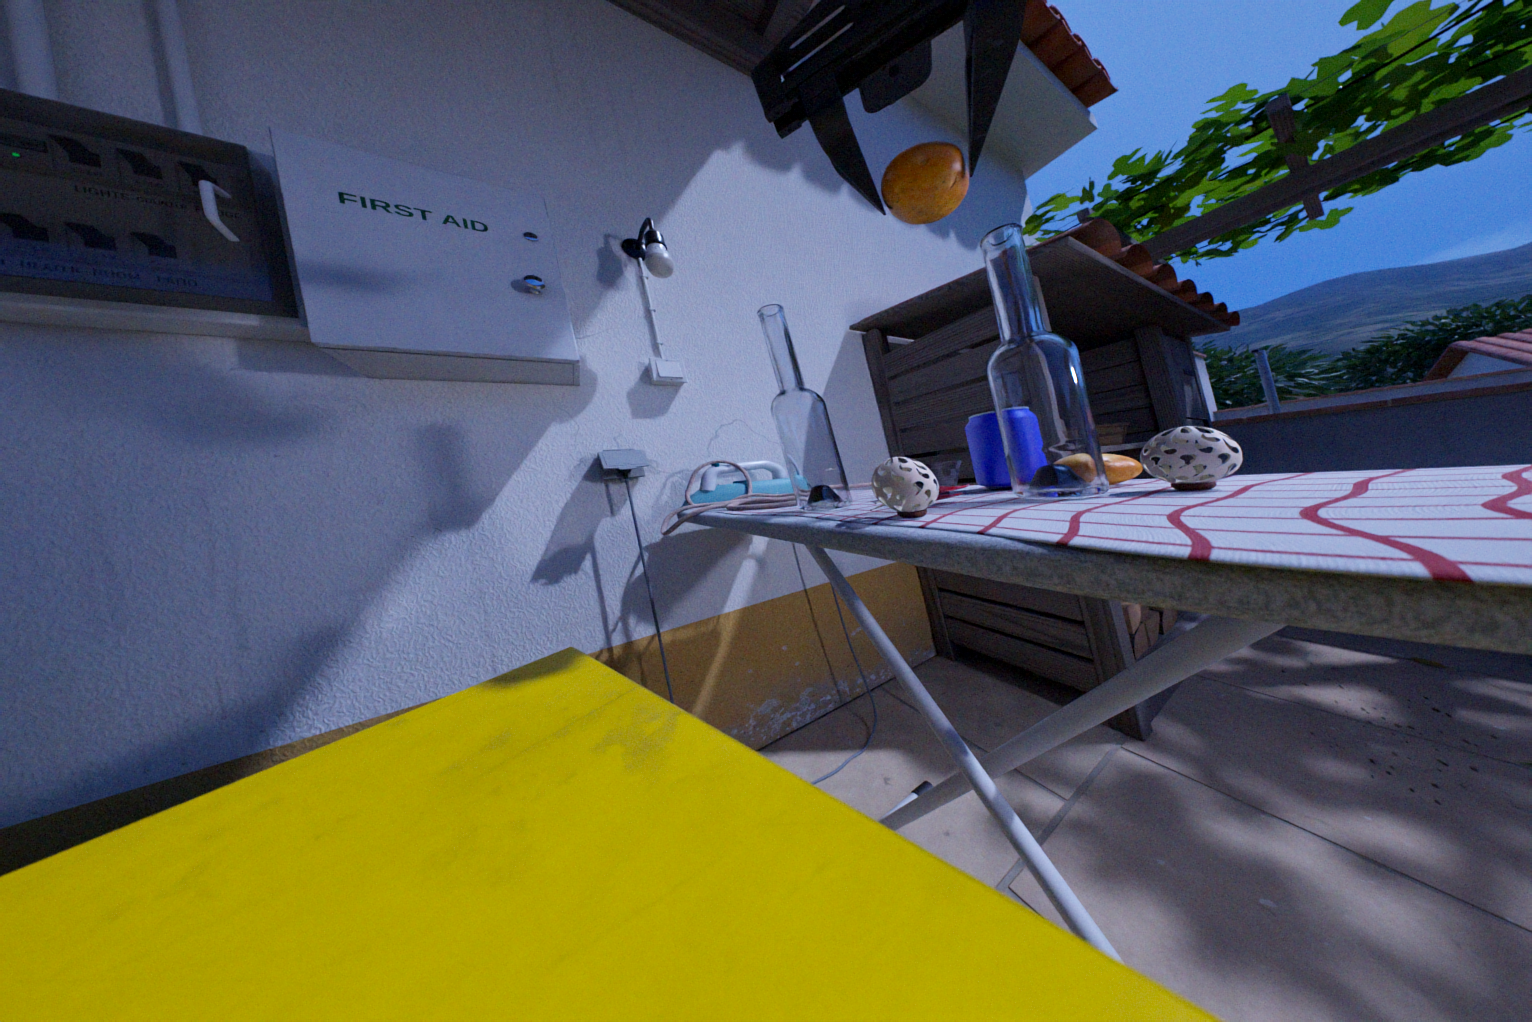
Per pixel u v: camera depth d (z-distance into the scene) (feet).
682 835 0.249
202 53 1.799
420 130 2.198
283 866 0.257
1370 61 3.180
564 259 2.503
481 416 2.154
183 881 0.254
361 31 2.122
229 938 0.215
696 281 2.985
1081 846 1.816
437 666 1.914
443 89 2.286
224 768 1.548
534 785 0.307
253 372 1.739
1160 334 3.900
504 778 0.319
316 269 1.539
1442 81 3.128
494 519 2.117
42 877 0.269
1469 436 3.386
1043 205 4.813
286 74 1.939
